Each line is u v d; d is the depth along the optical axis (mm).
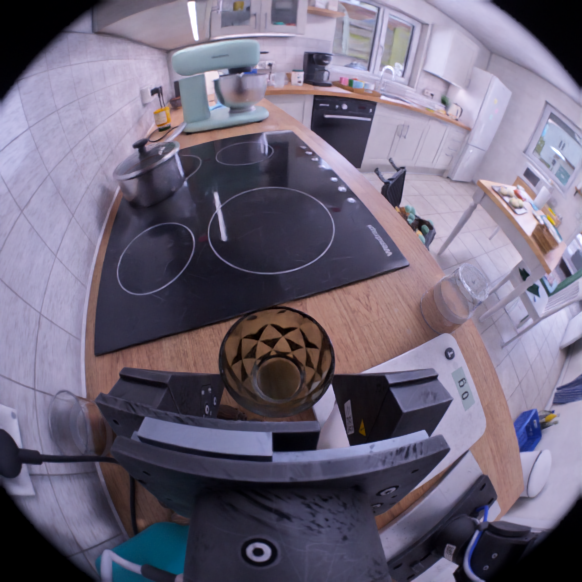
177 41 587
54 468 74
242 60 444
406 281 326
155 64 620
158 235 340
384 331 282
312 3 639
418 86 1623
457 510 128
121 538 84
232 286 297
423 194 2092
